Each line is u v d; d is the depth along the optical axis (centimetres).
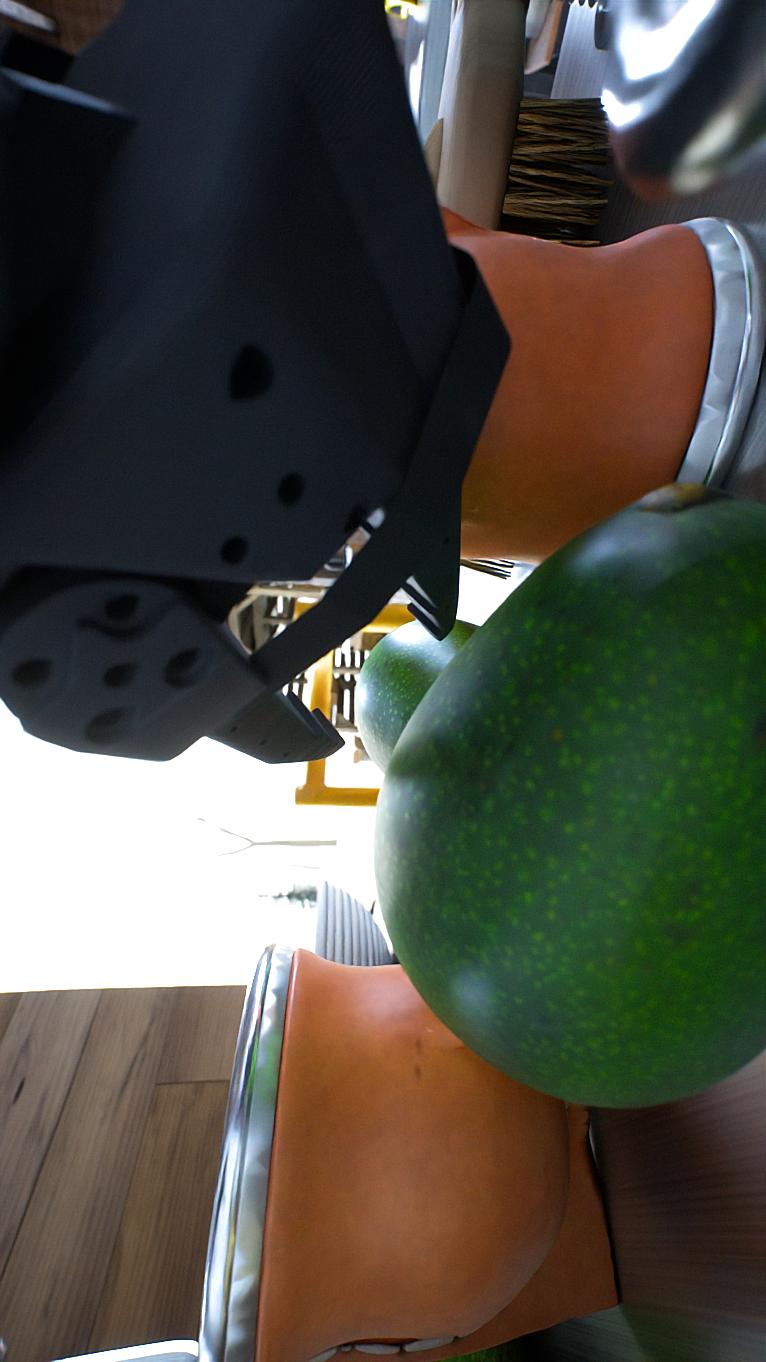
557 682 6.1
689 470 10.7
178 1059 132.0
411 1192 11.2
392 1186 11.2
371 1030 12.9
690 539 5.9
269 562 5.5
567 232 18.9
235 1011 140.4
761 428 10.0
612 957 5.9
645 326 10.3
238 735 9.6
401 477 6.1
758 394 10.2
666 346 10.2
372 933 52.6
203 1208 115.4
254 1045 11.8
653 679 5.6
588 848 5.8
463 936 6.8
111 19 363.7
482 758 6.6
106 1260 109.8
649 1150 12.3
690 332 10.0
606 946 5.9
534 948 6.2
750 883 5.6
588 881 5.9
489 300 6.1
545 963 6.2
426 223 5.1
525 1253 11.7
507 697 6.5
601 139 16.1
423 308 5.6
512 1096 12.4
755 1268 9.6
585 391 10.4
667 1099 7.2
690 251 10.4
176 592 5.3
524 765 6.2
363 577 6.5
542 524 12.1
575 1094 7.3
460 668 7.7
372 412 5.3
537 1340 17.9
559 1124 12.9
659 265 10.5
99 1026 135.2
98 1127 122.4
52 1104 124.2
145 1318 105.6
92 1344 103.3
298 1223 10.6
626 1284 13.2
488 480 11.1
